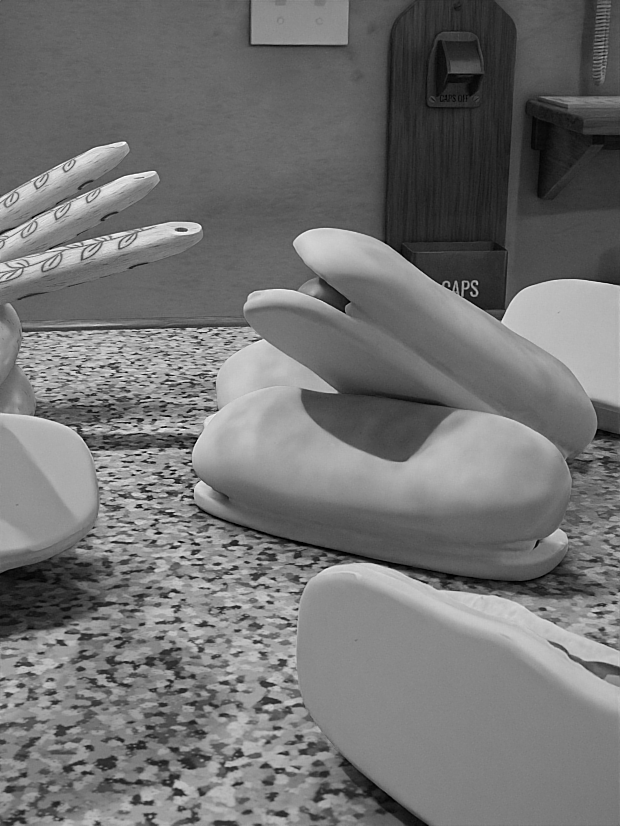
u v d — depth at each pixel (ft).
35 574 1.814
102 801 1.335
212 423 2.014
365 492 1.833
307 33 5.864
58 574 1.815
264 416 1.953
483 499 1.765
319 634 1.362
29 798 1.338
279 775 1.382
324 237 1.862
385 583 1.279
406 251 6.024
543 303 2.428
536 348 2.039
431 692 1.235
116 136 5.874
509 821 1.170
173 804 1.333
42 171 5.865
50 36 5.726
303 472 1.881
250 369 2.114
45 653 1.612
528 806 1.151
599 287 2.386
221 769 1.391
